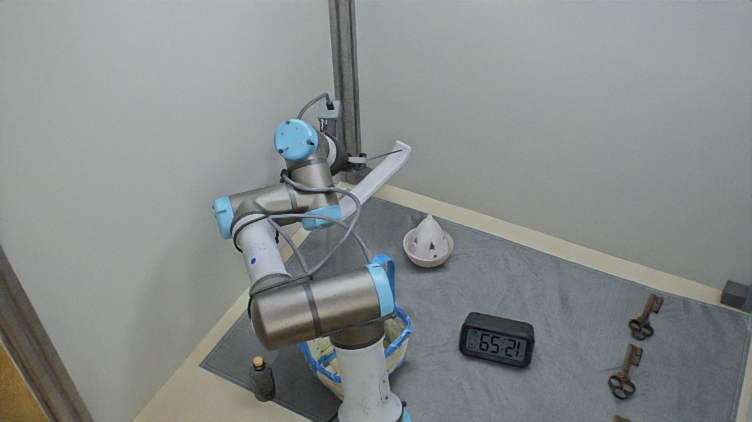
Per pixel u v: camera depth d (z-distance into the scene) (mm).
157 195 1125
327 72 1503
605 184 1416
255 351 1354
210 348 1363
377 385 948
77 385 1092
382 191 1694
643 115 1285
